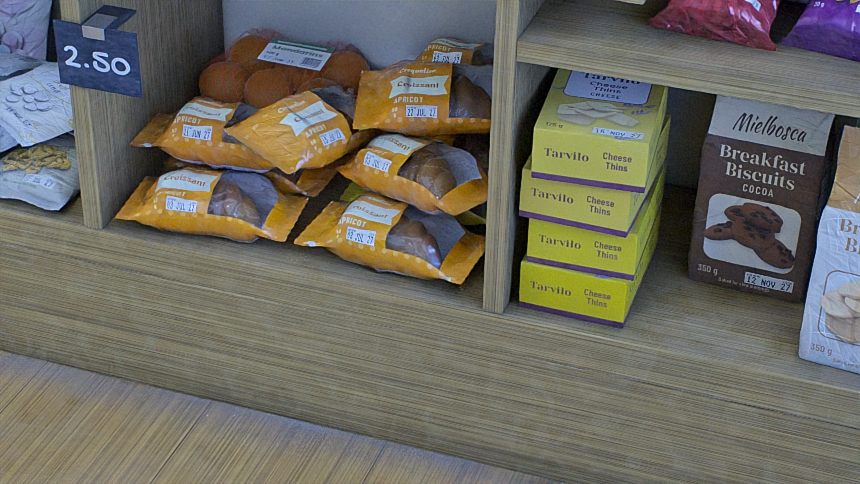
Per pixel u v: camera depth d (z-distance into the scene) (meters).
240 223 1.594
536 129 1.410
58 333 1.720
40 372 1.730
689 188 1.724
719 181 1.513
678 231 1.651
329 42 1.785
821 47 1.354
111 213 1.644
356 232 1.557
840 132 1.642
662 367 1.488
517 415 1.572
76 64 1.531
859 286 1.411
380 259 1.555
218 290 1.617
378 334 1.578
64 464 1.606
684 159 1.715
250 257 1.595
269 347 1.633
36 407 1.680
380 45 1.766
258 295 1.603
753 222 1.520
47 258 1.670
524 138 1.469
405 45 1.755
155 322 1.666
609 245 1.470
